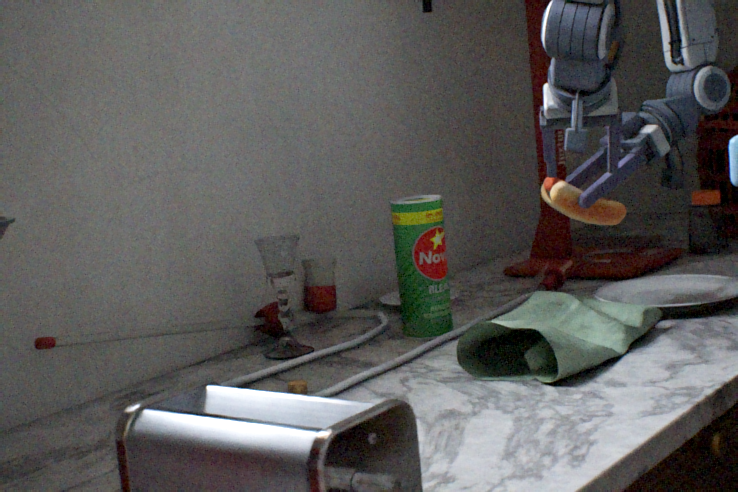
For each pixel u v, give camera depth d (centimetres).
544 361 132.5
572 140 132.1
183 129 154.2
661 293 166.2
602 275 183.9
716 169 206.6
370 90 185.7
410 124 194.3
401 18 192.0
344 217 180.9
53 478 114.2
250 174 164.3
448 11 202.7
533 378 132.8
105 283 144.3
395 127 191.0
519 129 222.0
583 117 139.1
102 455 119.9
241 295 163.2
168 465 77.5
